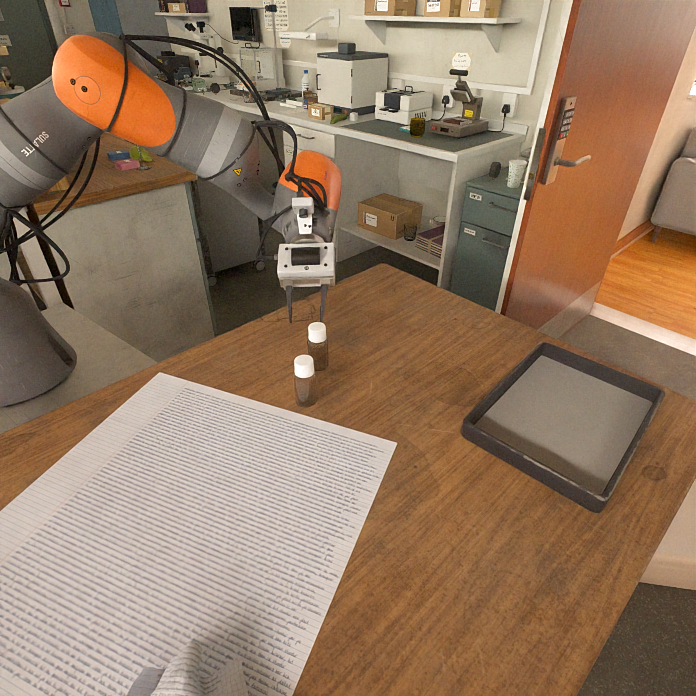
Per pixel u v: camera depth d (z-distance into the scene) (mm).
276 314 1044
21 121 763
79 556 585
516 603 540
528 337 974
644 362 2302
